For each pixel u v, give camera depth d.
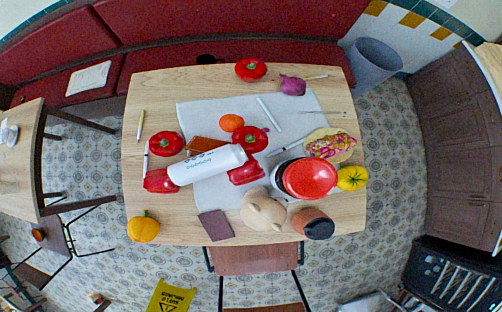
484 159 0.675
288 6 0.595
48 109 0.620
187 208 0.511
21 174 0.494
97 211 1.189
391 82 1.401
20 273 0.359
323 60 0.864
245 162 0.452
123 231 1.179
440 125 1.074
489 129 0.613
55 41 0.532
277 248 0.768
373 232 1.229
